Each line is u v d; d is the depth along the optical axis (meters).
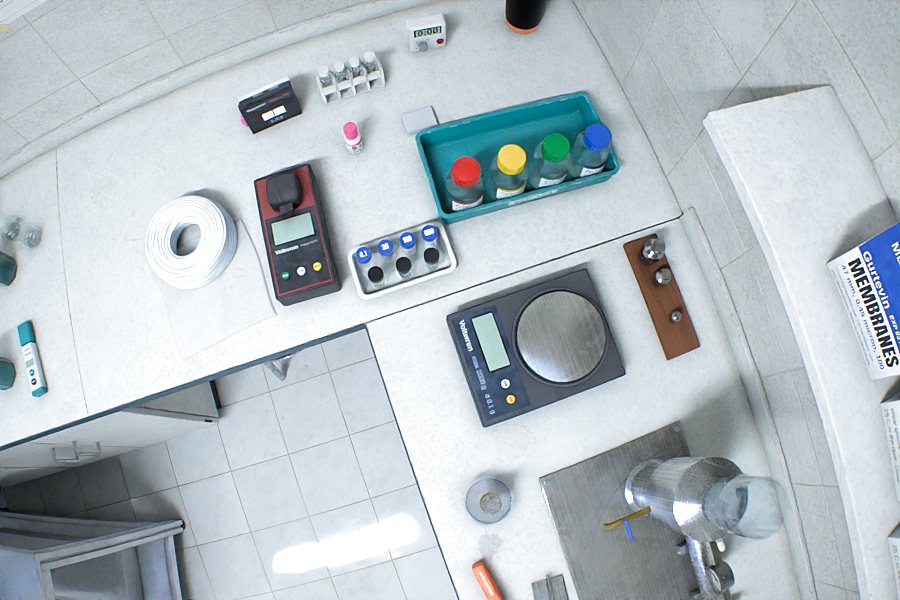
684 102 0.934
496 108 1.130
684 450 0.981
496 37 1.169
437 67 1.152
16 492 1.797
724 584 0.804
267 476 1.830
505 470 0.985
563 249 1.067
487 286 1.053
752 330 0.953
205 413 1.685
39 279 1.064
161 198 1.097
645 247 1.012
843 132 0.555
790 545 0.933
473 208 1.027
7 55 0.827
